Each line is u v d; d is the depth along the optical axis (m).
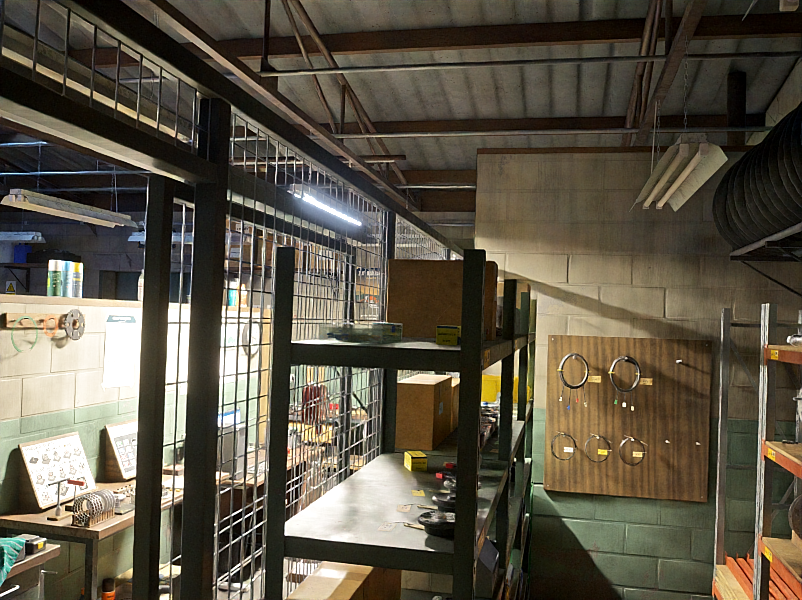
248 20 4.643
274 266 1.570
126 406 4.347
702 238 4.483
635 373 4.526
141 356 1.103
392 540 1.336
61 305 3.753
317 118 6.086
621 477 4.524
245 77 3.506
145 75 5.497
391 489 1.735
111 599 3.560
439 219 7.695
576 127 5.699
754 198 3.343
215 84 1.144
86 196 8.663
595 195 4.631
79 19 0.860
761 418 3.421
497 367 4.732
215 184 1.161
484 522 1.477
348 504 1.582
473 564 1.262
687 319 4.488
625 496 4.532
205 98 1.171
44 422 3.647
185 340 5.019
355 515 1.496
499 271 4.748
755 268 4.157
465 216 7.634
